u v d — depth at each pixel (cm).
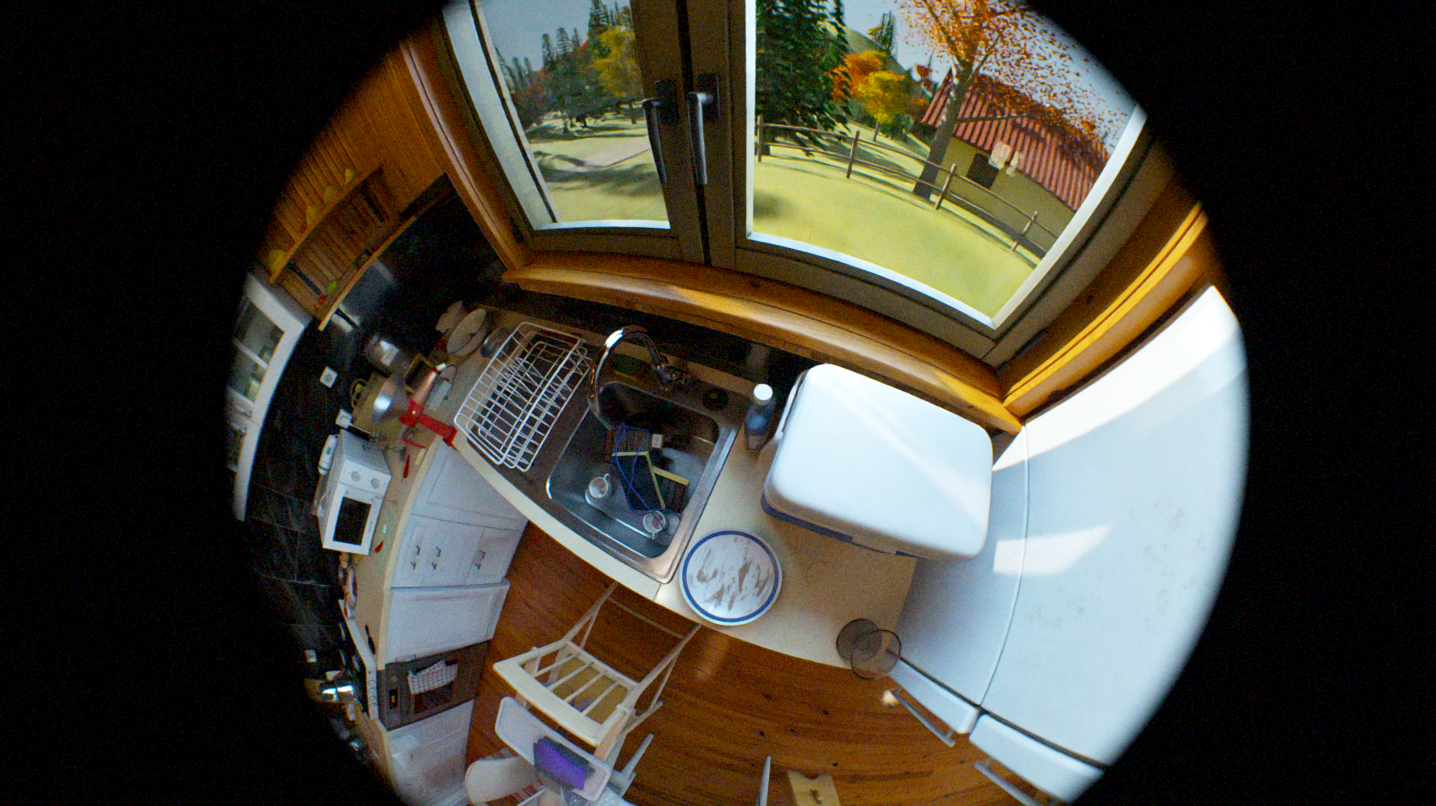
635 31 9.8
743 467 61.4
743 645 111.5
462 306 82.6
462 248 55.3
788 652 43.9
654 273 50.6
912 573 49.3
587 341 78.8
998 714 12.0
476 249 54.4
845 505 29.9
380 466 53.3
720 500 58.4
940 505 29.0
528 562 126.5
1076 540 16.5
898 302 37.4
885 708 87.2
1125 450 12.1
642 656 107.6
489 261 59.1
